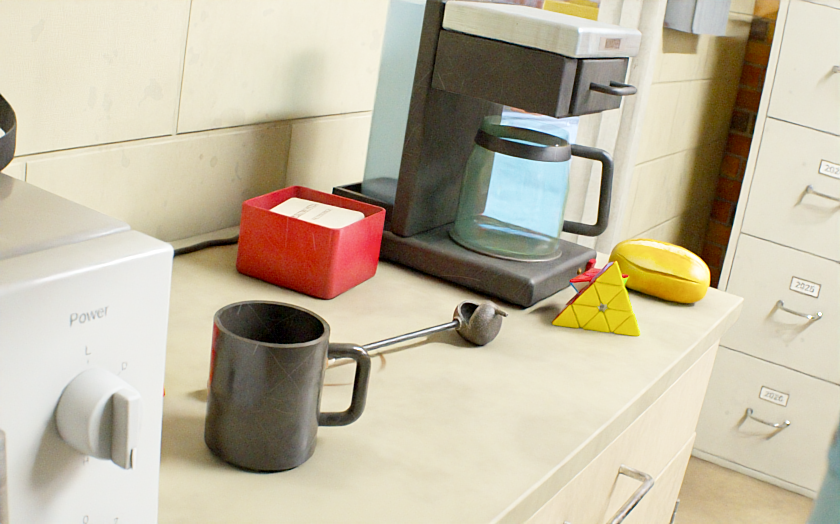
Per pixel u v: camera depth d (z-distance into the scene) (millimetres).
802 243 2554
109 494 490
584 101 1048
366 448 735
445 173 1163
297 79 1224
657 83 2427
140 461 505
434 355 920
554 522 833
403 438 759
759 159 2578
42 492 447
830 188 2490
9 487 427
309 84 1248
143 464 507
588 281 1049
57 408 443
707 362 1210
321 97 1278
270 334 724
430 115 1096
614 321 1040
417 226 1142
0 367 406
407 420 788
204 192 1137
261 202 1056
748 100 3169
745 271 2650
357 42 1309
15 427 422
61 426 441
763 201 2592
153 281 478
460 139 1171
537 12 1106
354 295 1036
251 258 1027
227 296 976
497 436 786
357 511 650
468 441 770
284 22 1170
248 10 1109
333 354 700
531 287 1060
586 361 963
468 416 812
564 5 2771
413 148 1102
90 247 460
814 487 2639
